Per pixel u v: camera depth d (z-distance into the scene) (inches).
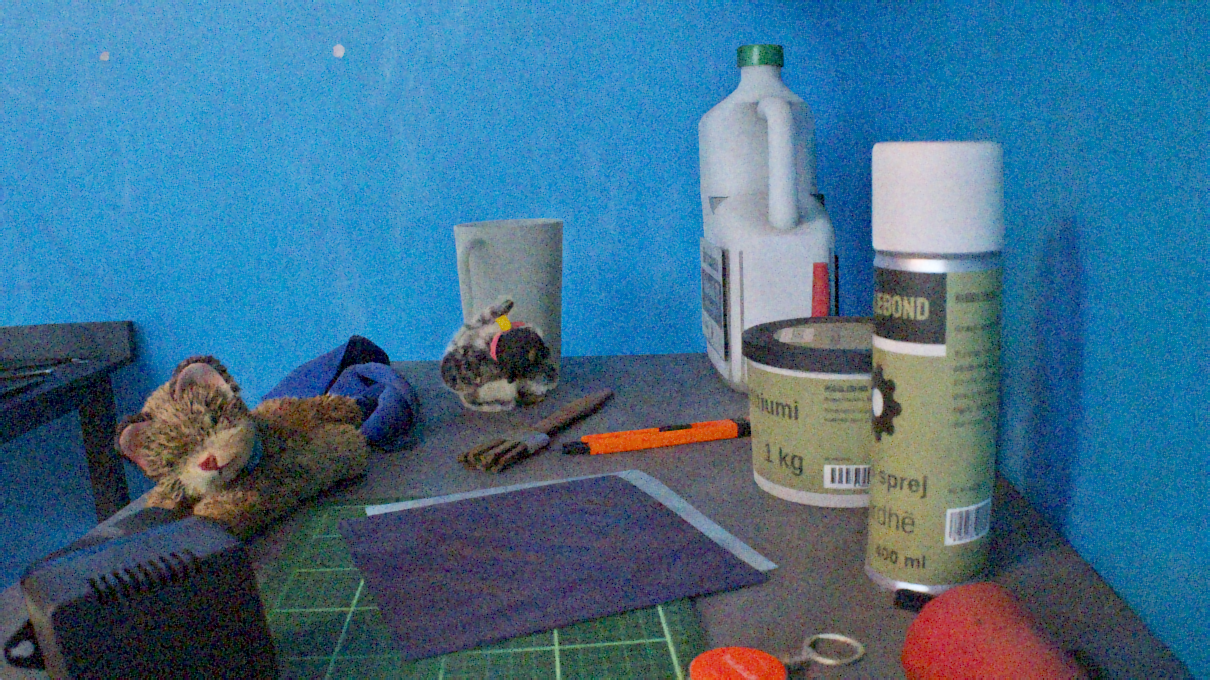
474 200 48.75
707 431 28.40
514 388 33.42
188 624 13.54
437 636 16.64
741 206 34.33
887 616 16.97
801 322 26.09
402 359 50.56
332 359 31.92
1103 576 17.88
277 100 48.34
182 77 48.37
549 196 48.50
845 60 45.39
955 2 26.70
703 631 16.92
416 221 49.13
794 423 22.55
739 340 33.39
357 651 16.24
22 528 54.32
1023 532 20.23
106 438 49.44
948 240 16.40
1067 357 20.00
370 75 47.84
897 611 17.13
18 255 50.88
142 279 50.64
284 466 23.58
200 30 47.84
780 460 23.11
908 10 32.39
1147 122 15.50
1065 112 19.33
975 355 16.82
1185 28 13.68
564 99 47.53
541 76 47.38
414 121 48.16
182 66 48.26
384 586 18.79
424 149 48.41
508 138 48.06
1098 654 14.71
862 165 42.83
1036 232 21.65
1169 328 15.16
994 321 16.95
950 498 17.27
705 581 18.67
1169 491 15.14
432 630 16.85
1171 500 15.06
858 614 17.15
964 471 17.19
